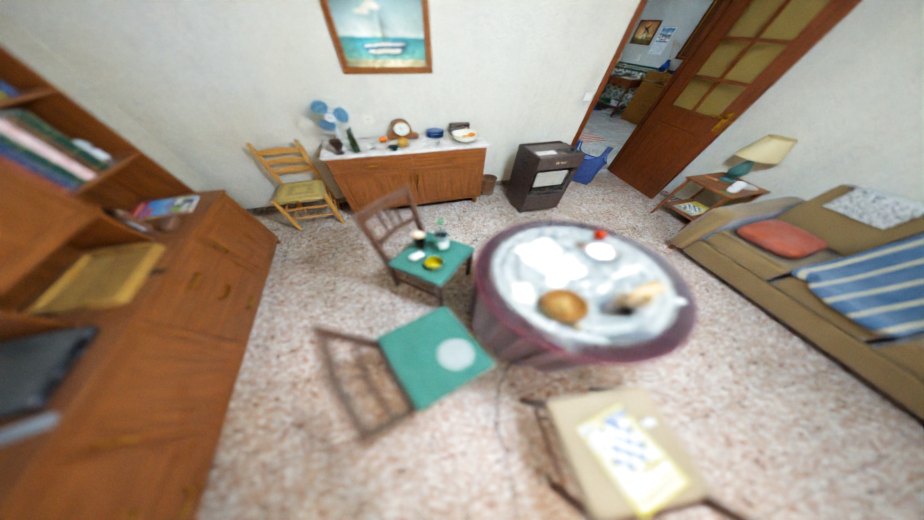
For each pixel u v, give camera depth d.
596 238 1.227
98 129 1.150
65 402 0.710
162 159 1.717
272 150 1.869
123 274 1.046
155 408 0.902
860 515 1.009
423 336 1.108
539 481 1.065
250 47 1.425
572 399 0.936
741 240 1.690
